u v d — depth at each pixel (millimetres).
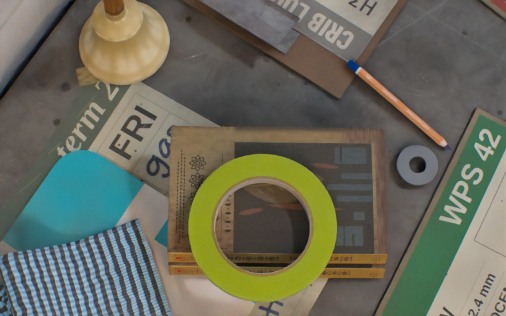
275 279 743
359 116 831
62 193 809
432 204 805
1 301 776
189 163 781
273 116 831
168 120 830
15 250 794
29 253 763
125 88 839
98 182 811
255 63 846
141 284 780
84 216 803
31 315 736
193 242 751
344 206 772
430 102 835
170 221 767
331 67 841
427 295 781
